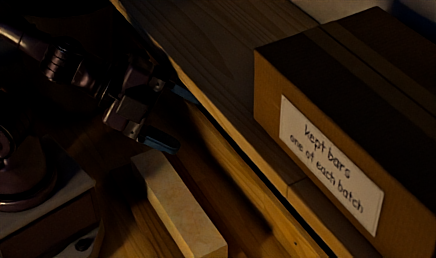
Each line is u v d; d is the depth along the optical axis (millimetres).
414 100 606
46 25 1323
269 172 691
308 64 655
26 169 1052
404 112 593
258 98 713
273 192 1246
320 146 619
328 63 655
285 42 686
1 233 1046
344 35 692
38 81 1459
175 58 841
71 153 1436
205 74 813
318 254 1101
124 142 1460
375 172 552
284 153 700
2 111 996
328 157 613
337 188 618
